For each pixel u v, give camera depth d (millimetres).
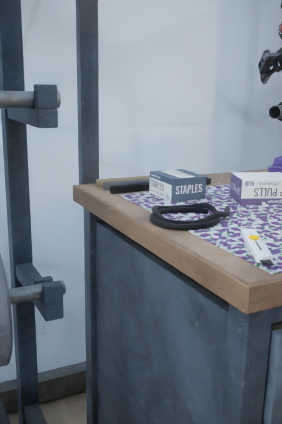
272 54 1053
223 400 811
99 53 1643
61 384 1818
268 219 998
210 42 1824
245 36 1887
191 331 911
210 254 794
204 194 1160
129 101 1739
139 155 1809
